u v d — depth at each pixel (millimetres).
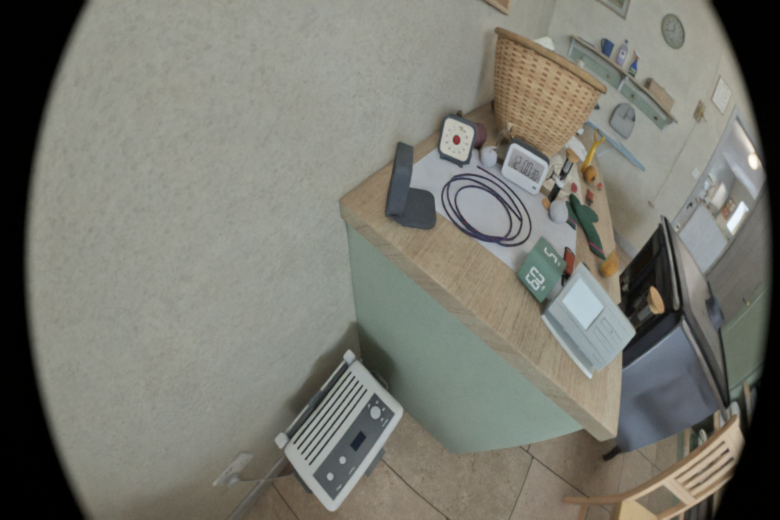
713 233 1556
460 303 326
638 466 729
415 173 486
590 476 779
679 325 420
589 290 254
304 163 314
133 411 158
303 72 237
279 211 314
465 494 802
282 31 186
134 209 126
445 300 346
